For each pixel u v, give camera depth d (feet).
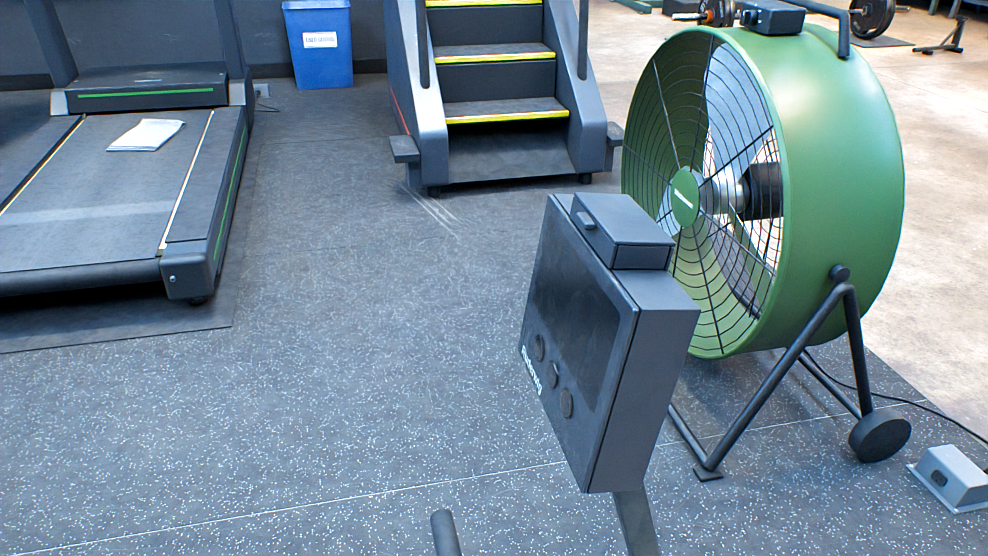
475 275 7.929
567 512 5.010
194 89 10.920
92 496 5.097
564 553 4.708
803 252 4.598
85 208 7.836
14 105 13.386
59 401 5.998
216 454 5.473
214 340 6.793
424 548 4.733
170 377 6.294
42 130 9.994
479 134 10.246
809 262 4.646
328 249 8.438
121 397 6.051
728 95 5.508
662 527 4.903
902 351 6.740
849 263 4.731
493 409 5.960
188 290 6.893
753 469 5.388
